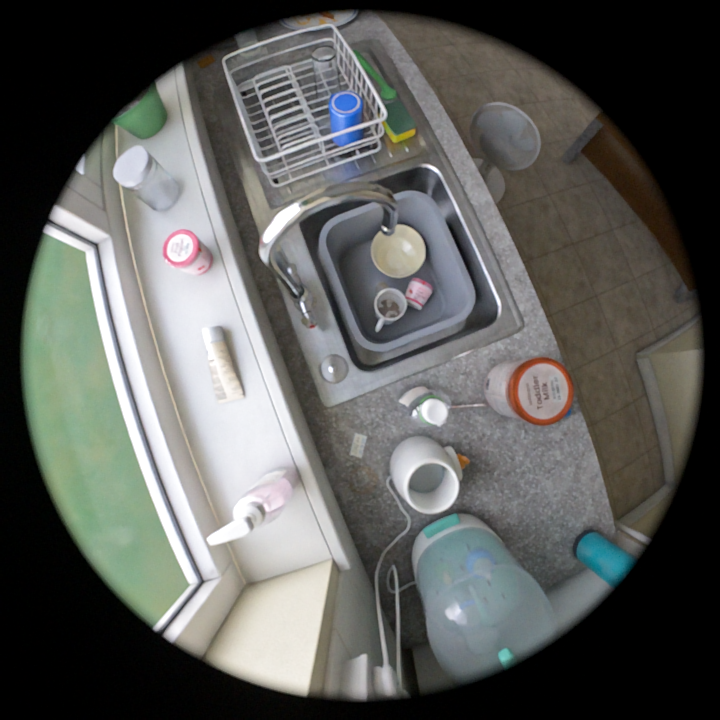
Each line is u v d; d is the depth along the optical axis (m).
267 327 0.644
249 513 0.362
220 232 0.531
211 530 0.469
